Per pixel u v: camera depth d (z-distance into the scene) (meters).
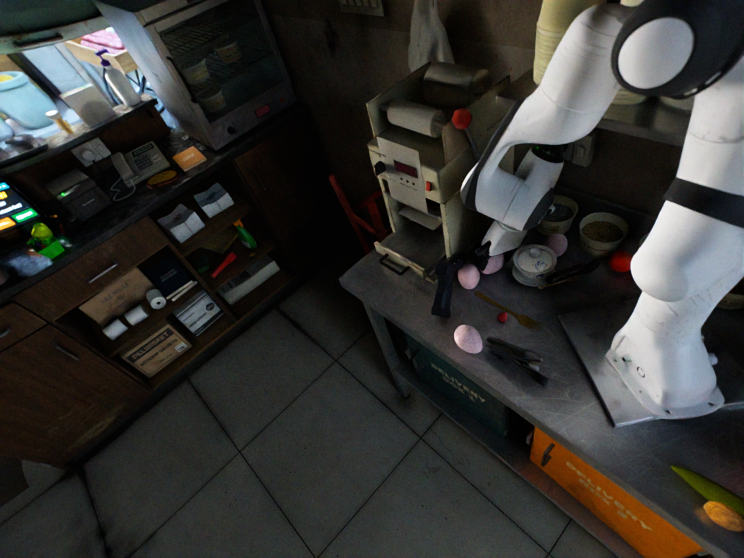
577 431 0.842
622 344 0.870
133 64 3.642
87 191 1.642
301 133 2.008
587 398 0.880
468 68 0.967
